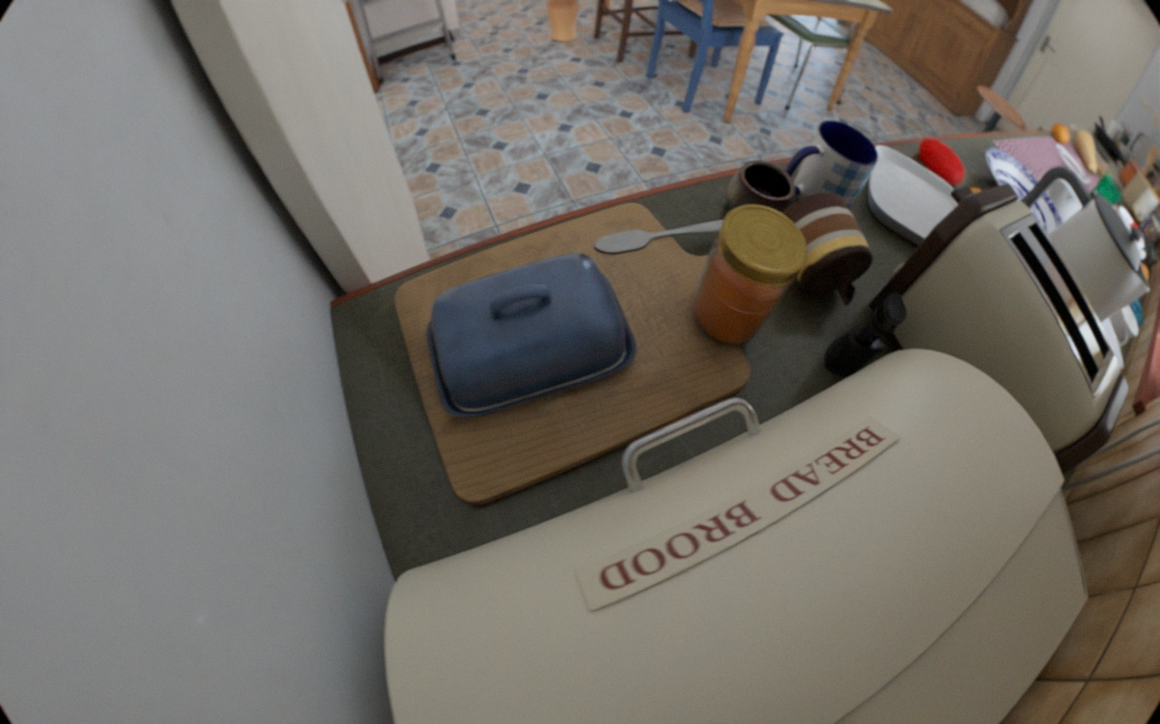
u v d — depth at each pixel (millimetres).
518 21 2407
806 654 161
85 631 57
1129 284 245
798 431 272
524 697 168
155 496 123
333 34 621
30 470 59
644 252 451
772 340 434
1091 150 670
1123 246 234
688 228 462
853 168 426
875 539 189
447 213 1671
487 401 369
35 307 73
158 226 166
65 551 64
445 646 194
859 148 460
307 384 333
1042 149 686
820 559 190
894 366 299
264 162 295
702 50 1619
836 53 2397
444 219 1658
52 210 81
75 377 92
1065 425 222
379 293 458
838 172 441
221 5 166
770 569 194
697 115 1937
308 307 389
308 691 158
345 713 175
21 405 61
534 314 346
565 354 348
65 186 88
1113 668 77
